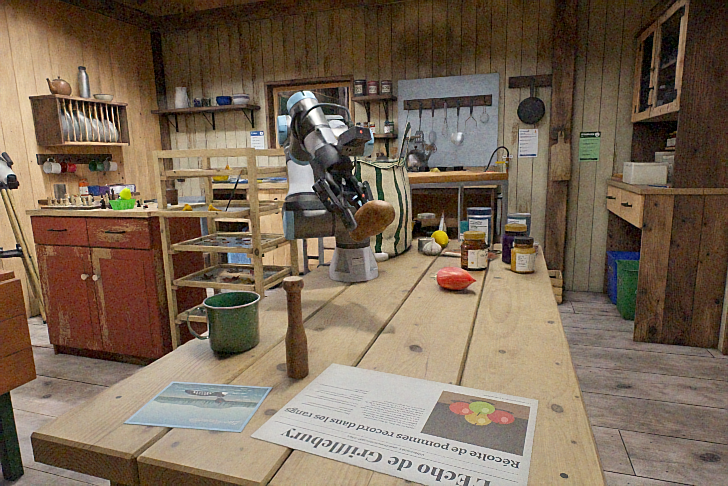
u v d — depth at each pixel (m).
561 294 3.579
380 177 1.347
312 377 0.652
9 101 3.165
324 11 3.897
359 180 1.372
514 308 0.921
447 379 0.636
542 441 0.494
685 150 2.415
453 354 0.716
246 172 2.063
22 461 1.721
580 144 3.466
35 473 1.652
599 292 3.605
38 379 2.379
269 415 0.558
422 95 3.752
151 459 0.482
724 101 2.326
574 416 0.539
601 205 3.499
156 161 2.190
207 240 2.431
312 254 3.678
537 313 0.889
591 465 0.454
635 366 2.354
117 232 2.300
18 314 1.535
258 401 0.589
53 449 0.525
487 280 1.130
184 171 2.160
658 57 2.742
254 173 2.048
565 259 3.648
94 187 3.590
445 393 0.597
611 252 3.485
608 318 3.040
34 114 3.311
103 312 2.474
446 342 0.762
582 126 3.449
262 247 2.211
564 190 3.469
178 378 0.659
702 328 2.538
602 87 3.358
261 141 4.294
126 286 2.386
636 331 2.646
